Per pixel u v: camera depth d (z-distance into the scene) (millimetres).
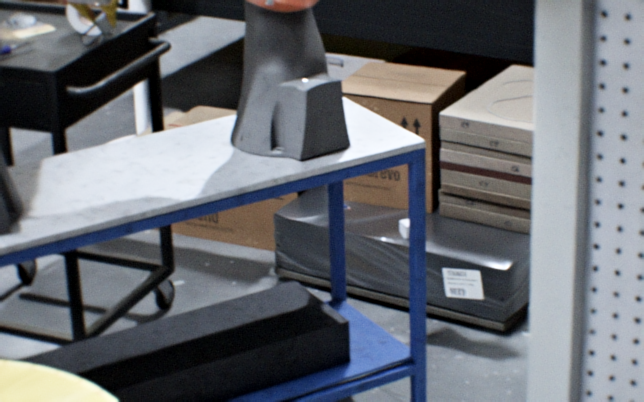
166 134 3329
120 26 3789
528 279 3983
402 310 4060
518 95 4117
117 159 3204
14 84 3466
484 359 3808
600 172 1609
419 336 3419
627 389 1684
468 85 5415
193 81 5797
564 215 1613
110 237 2939
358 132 3307
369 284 4084
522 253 3933
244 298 3498
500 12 4461
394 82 4166
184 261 4368
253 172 3118
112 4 3553
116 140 5177
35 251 2865
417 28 4615
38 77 3432
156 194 3028
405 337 3924
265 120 3184
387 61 5948
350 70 4627
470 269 3899
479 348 3860
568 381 1682
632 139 1577
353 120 3374
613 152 1593
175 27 6443
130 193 3036
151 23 3777
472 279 3881
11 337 3974
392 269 4015
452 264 3923
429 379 3727
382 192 4172
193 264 4349
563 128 1578
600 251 1641
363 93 4092
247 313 3431
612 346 1674
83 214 2949
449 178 4060
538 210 1626
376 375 3404
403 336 3930
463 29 4541
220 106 5536
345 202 4226
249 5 3200
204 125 3372
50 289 4226
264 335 3335
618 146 1588
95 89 3454
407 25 4629
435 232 4032
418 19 4603
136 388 3155
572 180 1594
